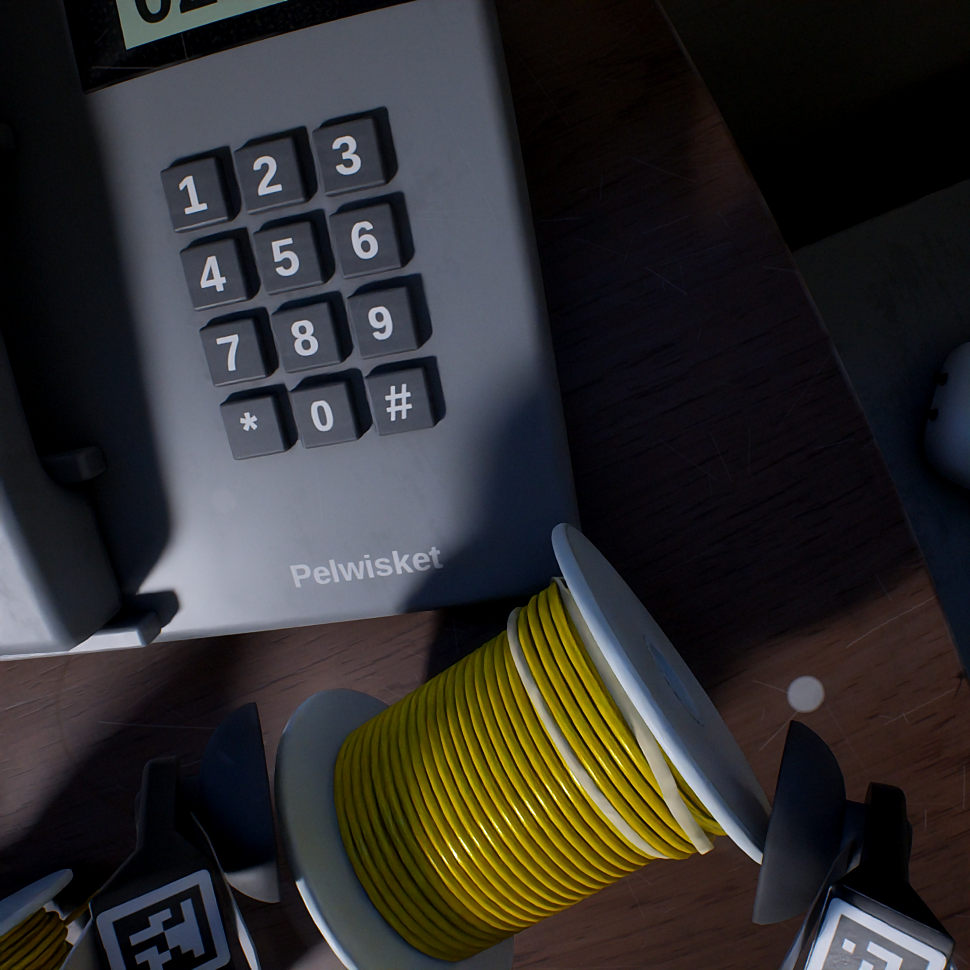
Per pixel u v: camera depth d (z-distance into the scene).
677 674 0.168
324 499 0.190
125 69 0.159
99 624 0.189
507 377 0.176
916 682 0.198
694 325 0.207
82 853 0.233
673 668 0.169
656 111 0.209
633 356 0.210
